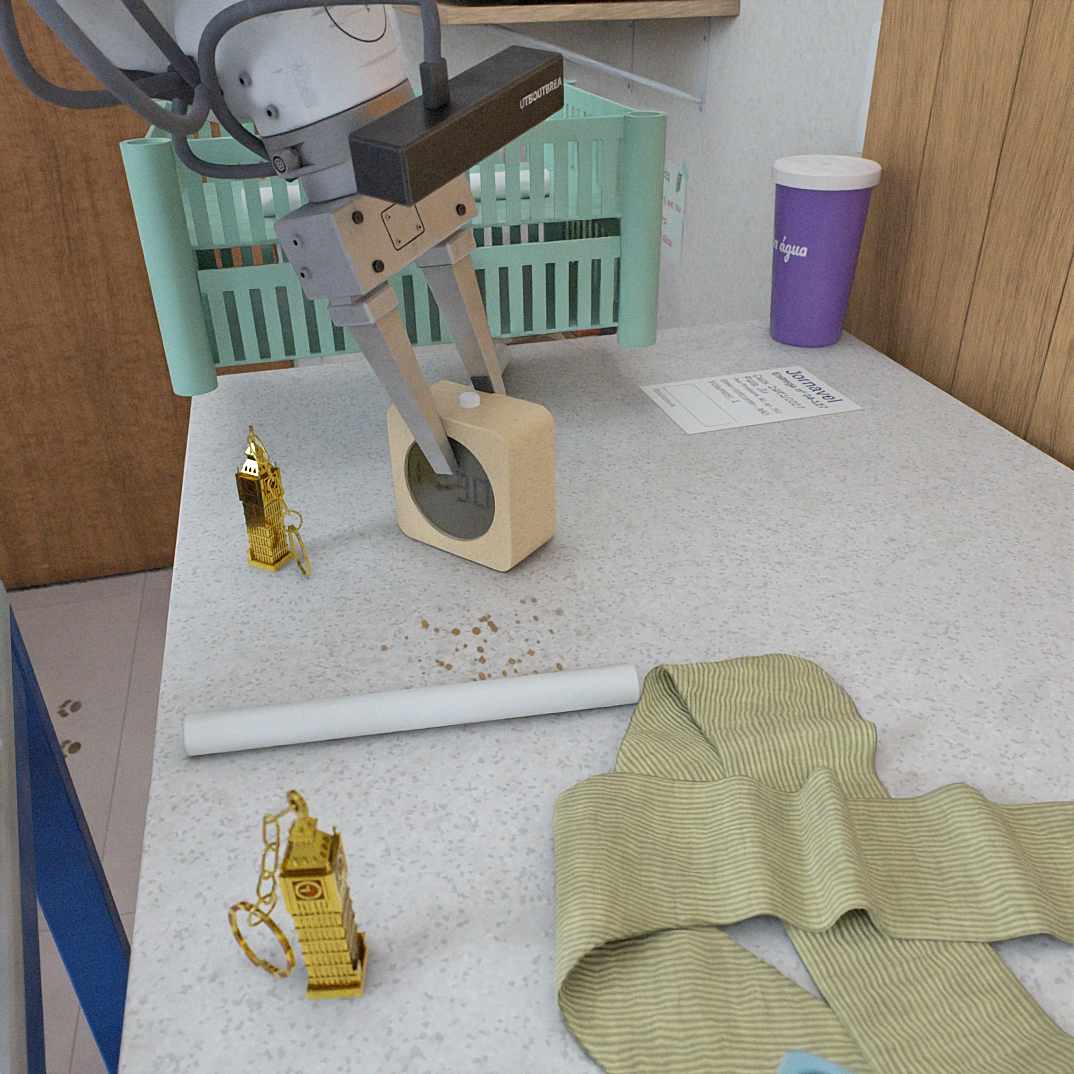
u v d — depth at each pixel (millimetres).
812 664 489
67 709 1646
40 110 1569
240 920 373
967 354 819
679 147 1503
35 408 1793
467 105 421
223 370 1846
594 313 710
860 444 722
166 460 1903
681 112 1477
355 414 785
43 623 1862
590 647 516
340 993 343
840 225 837
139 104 341
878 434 737
